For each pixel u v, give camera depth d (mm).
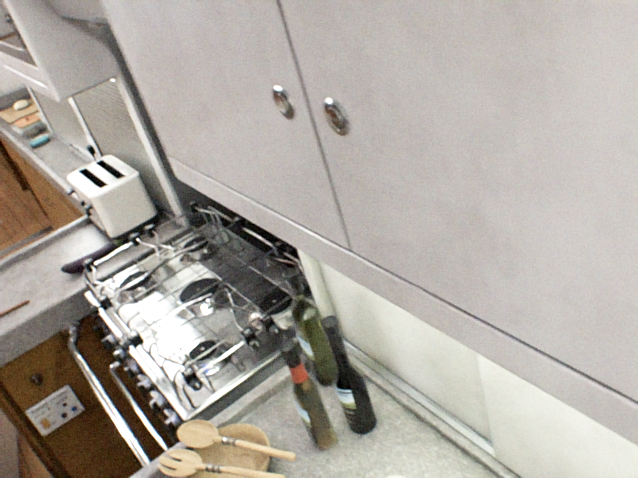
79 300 2056
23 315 2061
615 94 360
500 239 509
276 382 1461
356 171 637
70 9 1589
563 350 517
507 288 535
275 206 859
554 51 378
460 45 437
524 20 384
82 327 2106
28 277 2268
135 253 2207
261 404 1451
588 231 430
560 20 365
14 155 4186
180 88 920
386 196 616
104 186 2291
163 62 922
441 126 497
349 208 690
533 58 393
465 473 1178
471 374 1116
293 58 626
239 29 683
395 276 690
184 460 1305
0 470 2589
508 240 502
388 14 480
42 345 2047
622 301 437
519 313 540
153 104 1063
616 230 410
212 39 750
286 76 653
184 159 1081
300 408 1247
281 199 830
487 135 461
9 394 2034
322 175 701
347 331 1489
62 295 2040
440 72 466
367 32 511
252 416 1434
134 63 1032
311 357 1402
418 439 1266
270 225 911
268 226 920
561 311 494
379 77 528
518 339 567
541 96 403
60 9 1671
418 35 465
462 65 445
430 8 442
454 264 581
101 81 1888
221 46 740
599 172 397
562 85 386
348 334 1493
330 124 623
